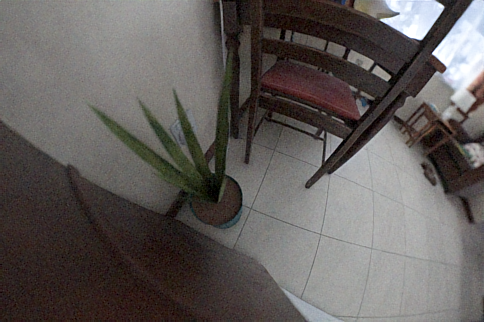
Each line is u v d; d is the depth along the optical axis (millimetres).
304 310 302
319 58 242
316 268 472
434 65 110
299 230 580
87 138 167
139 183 350
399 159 845
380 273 395
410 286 289
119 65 173
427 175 703
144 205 392
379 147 909
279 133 918
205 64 429
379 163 809
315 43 1142
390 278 362
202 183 384
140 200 369
